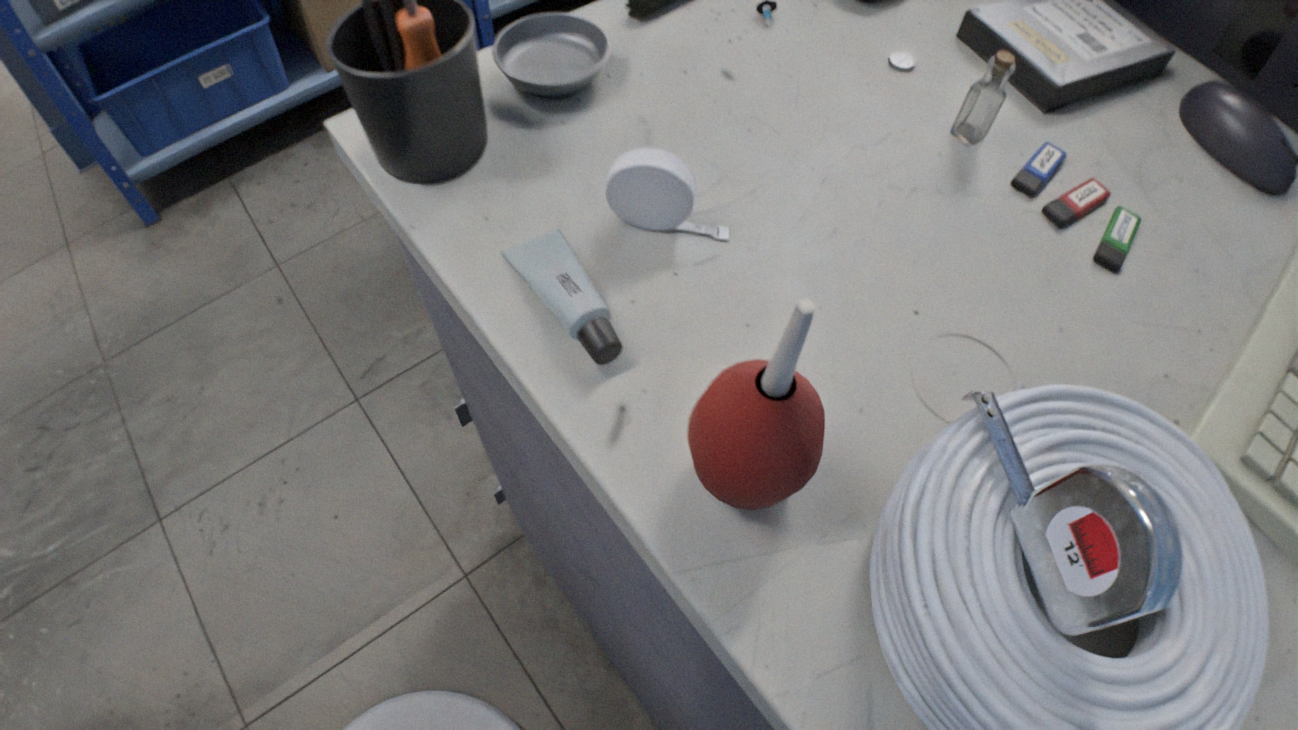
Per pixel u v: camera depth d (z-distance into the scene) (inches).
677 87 19.02
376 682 40.31
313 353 52.29
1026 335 14.80
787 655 11.45
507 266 15.73
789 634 11.63
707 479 11.45
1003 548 10.27
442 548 44.63
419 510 45.95
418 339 52.98
